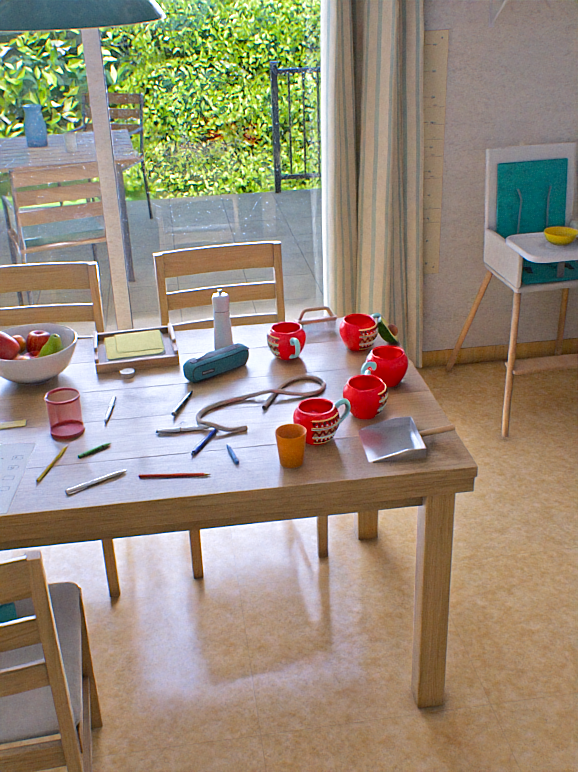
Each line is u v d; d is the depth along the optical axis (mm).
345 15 3404
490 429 3710
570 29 3696
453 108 3767
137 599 2829
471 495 3286
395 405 2303
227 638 2660
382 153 3569
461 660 2551
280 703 2430
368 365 2338
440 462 2052
